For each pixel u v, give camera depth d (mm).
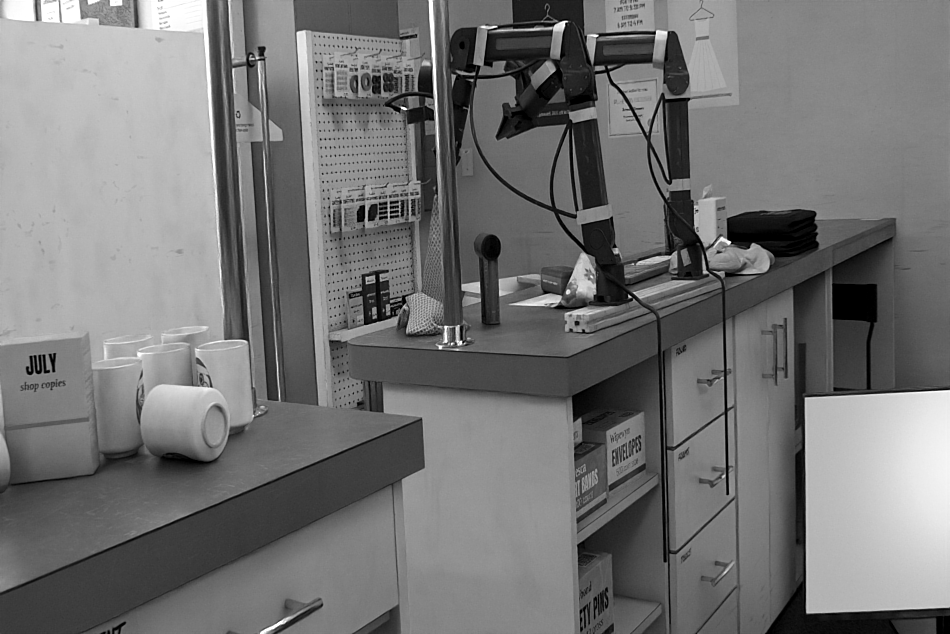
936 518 2887
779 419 2882
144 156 2799
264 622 1195
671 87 2317
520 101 2413
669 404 2223
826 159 4289
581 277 2325
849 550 2927
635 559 2288
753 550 2706
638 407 2244
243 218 3862
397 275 4176
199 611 1111
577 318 1991
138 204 2780
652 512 2251
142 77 2789
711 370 2415
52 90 2543
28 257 2491
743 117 4480
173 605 1080
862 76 4166
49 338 1225
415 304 2144
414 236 4244
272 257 3380
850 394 2881
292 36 3712
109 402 1292
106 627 1008
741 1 4429
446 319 1956
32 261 2500
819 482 2919
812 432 2907
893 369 4198
